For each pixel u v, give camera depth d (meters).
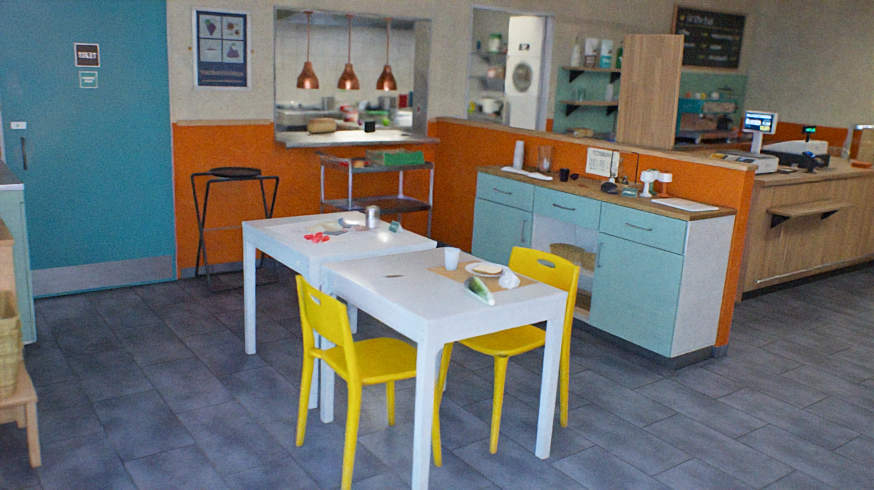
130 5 4.649
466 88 6.408
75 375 3.689
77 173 4.697
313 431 3.266
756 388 3.942
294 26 9.551
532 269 3.476
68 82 4.546
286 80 9.660
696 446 3.301
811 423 3.573
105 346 4.060
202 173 5.131
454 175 6.187
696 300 4.082
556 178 4.878
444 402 3.604
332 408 3.336
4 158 4.475
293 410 3.447
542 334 3.322
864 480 3.086
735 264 4.204
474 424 3.402
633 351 4.337
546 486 2.931
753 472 3.108
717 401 3.763
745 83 8.818
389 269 3.143
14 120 4.423
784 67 8.428
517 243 4.974
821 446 3.354
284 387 3.678
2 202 3.621
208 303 4.823
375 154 5.673
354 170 5.355
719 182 4.177
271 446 3.124
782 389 3.945
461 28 6.237
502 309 2.758
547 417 3.071
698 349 4.212
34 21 4.364
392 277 3.030
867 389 3.997
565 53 7.003
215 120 5.186
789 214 5.131
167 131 4.965
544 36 6.902
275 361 3.979
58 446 3.037
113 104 4.727
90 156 4.719
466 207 6.100
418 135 6.291
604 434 3.369
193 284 5.191
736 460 3.198
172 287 5.104
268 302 4.901
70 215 4.731
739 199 4.088
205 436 3.177
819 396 3.880
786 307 5.346
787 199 5.415
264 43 5.270
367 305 2.895
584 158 4.987
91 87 4.628
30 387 2.890
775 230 5.414
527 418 3.484
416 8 5.935
